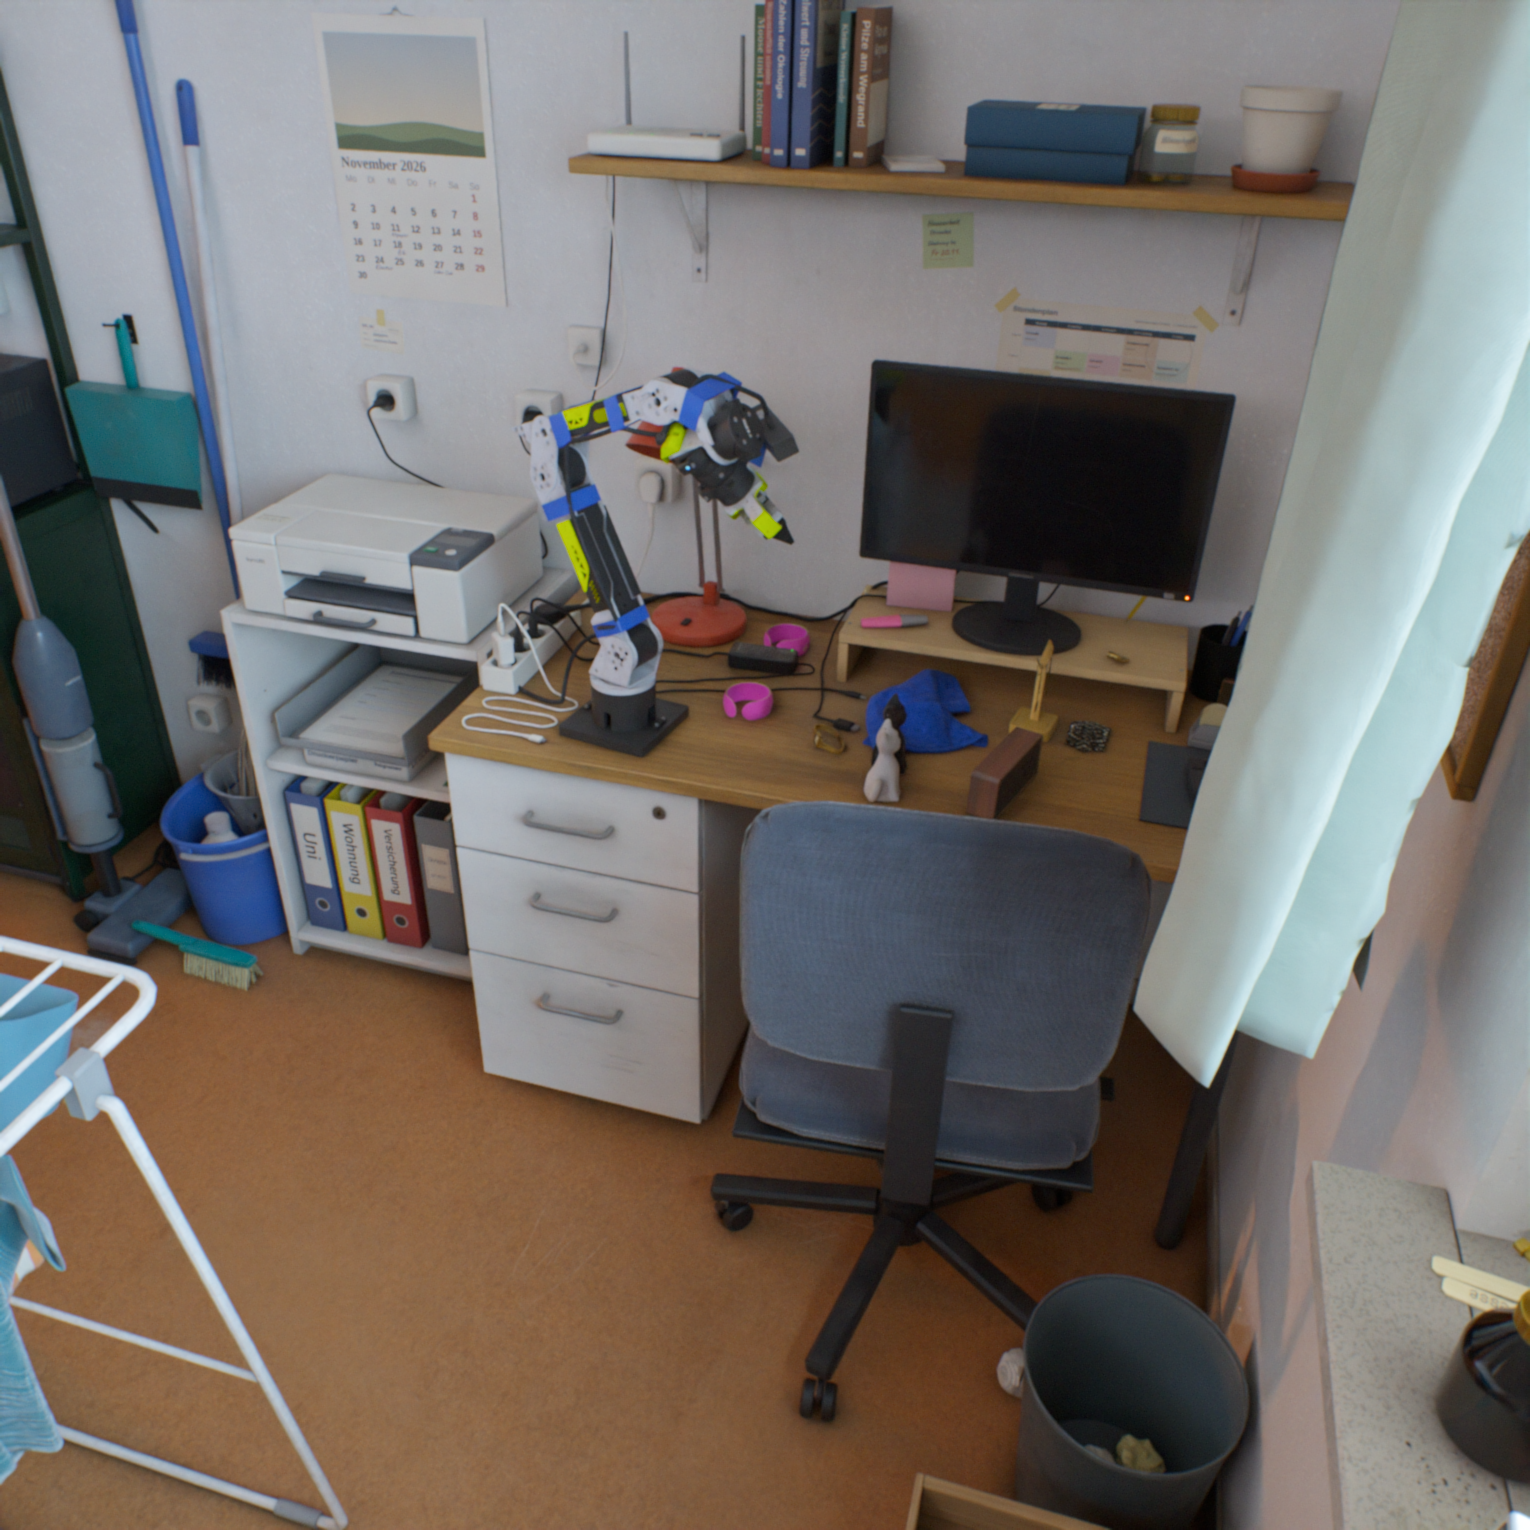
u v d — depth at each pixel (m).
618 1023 2.091
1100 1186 2.128
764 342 2.079
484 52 1.975
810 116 1.714
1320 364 0.868
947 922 1.339
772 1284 1.957
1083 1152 1.576
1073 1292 1.649
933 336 1.998
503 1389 1.804
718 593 2.216
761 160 1.810
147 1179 1.132
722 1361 1.847
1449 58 0.682
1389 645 0.803
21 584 2.282
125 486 2.523
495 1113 2.239
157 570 2.682
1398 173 0.783
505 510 2.217
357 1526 1.642
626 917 1.970
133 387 2.428
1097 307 1.909
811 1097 1.612
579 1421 1.766
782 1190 1.970
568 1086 2.203
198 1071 2.310
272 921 2.610
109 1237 2.006
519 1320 1.897
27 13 2.159
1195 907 0.973
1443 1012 1.089
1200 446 1.764
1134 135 1.629
